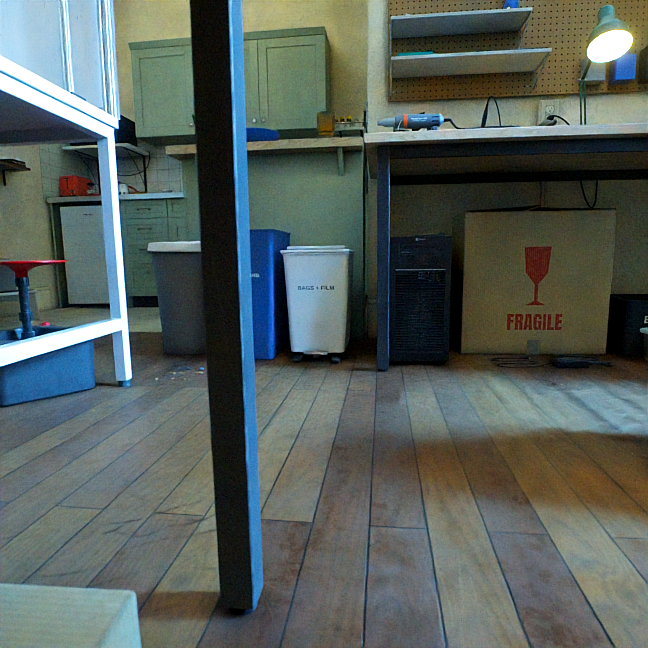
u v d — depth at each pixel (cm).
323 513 71.9
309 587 55.6
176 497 77.2
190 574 58.1
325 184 213.9
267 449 96.4
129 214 368.7
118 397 134.0
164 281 187.4
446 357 165.3
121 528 68.3
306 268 172.6
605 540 63.5
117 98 137.5
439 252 160.3
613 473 83.0
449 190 213.3
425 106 209.0
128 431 107.3
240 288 45.3
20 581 56.7
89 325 127.4
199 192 44.3
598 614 50.2
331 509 73.0
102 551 62.8
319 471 86.1
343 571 58.4
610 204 205.5
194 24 42.0
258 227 220.8
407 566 59.1
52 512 72.7
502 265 178.8
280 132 380.5
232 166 43.5
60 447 98.3
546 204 208.9
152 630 49.1
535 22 196.3
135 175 424.3
